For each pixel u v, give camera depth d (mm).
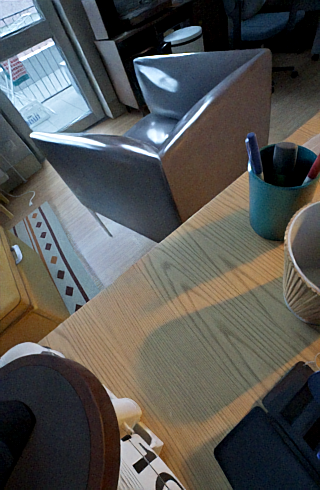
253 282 279
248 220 331
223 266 301
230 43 2633
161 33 1768
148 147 555
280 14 1686
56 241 1495
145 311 294
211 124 577
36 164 2124
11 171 2011
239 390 217
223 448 193
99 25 1612
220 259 308
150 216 711
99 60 1943
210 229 339
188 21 1839
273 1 2505
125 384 248
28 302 801
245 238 316
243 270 291
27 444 113
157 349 263
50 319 901
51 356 139
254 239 311
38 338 906
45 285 1078
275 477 176
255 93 714
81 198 1046
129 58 1724
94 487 98
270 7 2431
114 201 801
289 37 2287
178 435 208
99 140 617
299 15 1577
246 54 753
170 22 1920
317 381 187
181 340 262
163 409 224
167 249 339
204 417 211
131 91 1900
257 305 262
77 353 282
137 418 214
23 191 2016
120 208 822
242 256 302
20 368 139
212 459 192
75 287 1244
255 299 266
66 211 1654
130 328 285
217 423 206
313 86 1796
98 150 595
